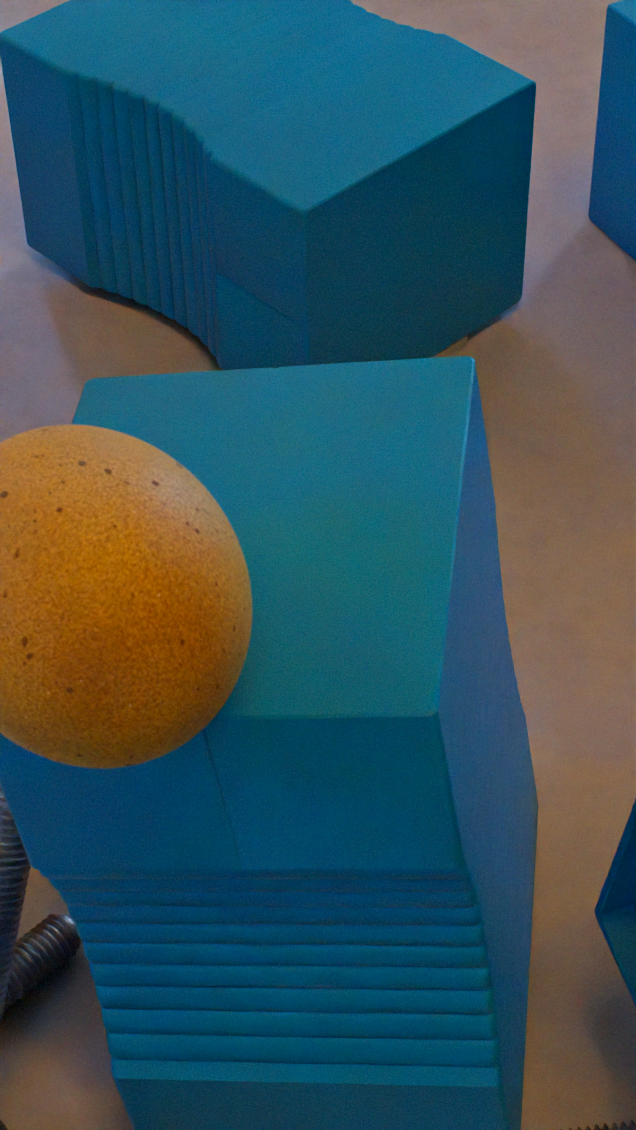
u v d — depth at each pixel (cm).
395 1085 33.3
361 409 32.4
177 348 54.0
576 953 39.3
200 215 50.1
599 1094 37.1
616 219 56.3
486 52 64.9
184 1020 33.6
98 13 52.8
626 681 44.6
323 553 30.0
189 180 49.9
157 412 33.3
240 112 49.1
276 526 30.7
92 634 24.7
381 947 31.9
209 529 26.0
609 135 55.2
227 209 48.3
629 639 45.5
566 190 58.9
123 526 25.2
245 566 26.7
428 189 48.9
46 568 24.9
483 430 33.7
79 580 24.8
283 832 29.3
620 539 47.9
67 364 53.7
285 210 46.5
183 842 29.8
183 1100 34.5
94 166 52.4
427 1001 32.4
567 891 40.4
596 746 43.2
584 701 44.2
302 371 33.4
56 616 24.8
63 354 54.0
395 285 50.0
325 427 32.2
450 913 31.0
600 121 55.4
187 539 25.5
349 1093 33.6
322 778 28.4
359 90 49.7
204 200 49.6
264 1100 34.1
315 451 31.8
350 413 32.4
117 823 29.7
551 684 44.6
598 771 42.7
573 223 57.7
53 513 25.3
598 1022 38.2
